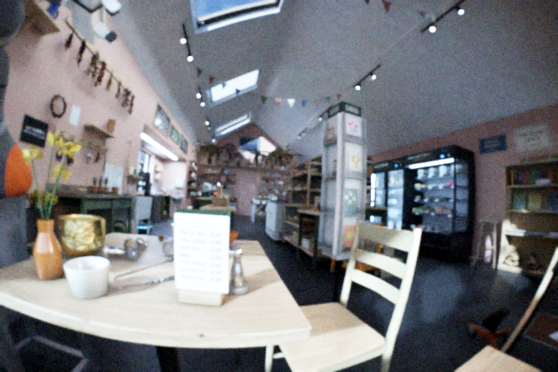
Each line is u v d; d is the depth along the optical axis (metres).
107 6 0.174
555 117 1.514
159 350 0.494
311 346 0.594
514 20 1.244
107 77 2.082
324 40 3.818
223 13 3.002
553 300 0.985
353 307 1.668
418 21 2.294
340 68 4.257
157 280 0.399
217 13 2.971
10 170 0.347
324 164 1.489
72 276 0.241
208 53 3.713
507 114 2.320
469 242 2.958
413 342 1.083
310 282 2.277
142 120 3.505
